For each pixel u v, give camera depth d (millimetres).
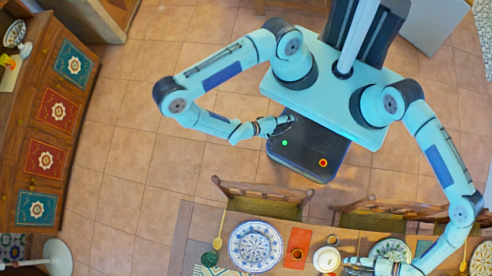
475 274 1017
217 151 2102
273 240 1196
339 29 996
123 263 1934
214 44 2343
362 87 997
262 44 858
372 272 972
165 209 2022
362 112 969
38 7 1826
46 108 1762
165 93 777
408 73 2124
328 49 1104
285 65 974
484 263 1031
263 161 2052
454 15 1584
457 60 2114
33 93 1598
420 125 750
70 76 1979
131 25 2499
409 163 1940
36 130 1675
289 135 1817
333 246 1177
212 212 1267
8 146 1412
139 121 2224
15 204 1478
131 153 2160
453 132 1958
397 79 1045
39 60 1599
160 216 2011
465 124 1962
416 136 772
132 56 2399
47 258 1863
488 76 2043
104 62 2420
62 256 1937
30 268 1865
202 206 1278
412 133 784
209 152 2105
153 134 2183
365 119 979
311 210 1931
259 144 2087
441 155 701
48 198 1854
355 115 999
